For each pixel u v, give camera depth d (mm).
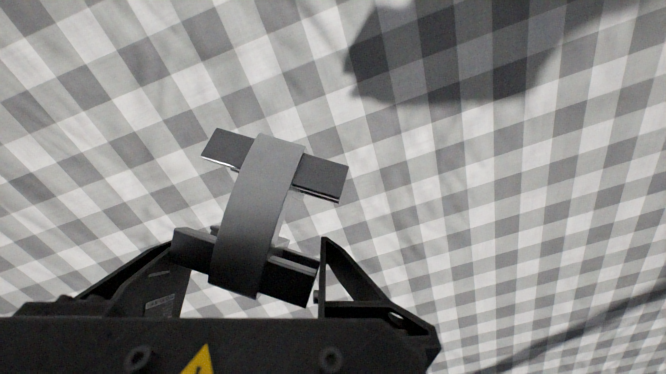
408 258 296
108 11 171
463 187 253
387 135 223
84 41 178
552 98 215
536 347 405
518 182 254
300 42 185
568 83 210
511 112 219
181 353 51
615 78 210
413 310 343
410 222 270
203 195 242
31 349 52
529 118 222
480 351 401
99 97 196
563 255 307
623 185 262
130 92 195
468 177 248
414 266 302
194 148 219
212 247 106
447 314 351
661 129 234
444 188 252
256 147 108
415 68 198
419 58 195
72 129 206
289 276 104
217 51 185
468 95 210
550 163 245
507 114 220
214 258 103
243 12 175
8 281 280
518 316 362
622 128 232
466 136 227
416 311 344
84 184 230
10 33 174
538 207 270
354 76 198
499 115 220
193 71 191
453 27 186
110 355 51
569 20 188
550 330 384
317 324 56
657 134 236
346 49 189
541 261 310
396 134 223
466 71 201
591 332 392
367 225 269
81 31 175
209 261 107
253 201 102
